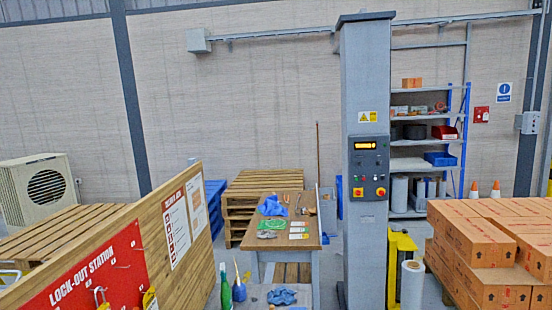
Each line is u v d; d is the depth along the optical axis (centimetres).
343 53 208.2
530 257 198.0
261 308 153.0
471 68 419.6
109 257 83.2
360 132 212.0
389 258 232.0
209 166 490.0
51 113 496.9
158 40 453.4
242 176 446.2
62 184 456.6
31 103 496.4
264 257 231.0
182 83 464.3
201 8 437.2
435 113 409.6
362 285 238.2
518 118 427.6
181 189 133.0
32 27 467.9
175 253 124.4
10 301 56.1
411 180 462.8
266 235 229.2
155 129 485.1
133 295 93.5
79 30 461.7
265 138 470.7
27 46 475.5
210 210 400.5
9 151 520.4
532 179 444.7
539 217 234.7
